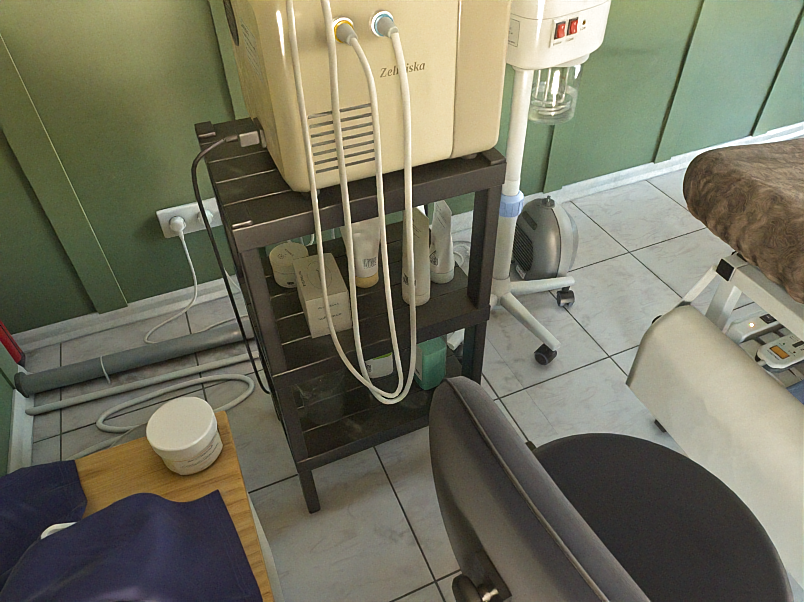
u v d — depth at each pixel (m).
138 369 1.519
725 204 0.807
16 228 1.378
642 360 1.046
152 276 1.604
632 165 2.110
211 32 1.283
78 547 0.590
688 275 1.759
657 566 0.631
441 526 1.200
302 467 1.101
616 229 1.932
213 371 1.511
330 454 1.111
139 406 1.433
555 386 1.460
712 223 0.828
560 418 1.390
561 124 1.841
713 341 0.950
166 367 1.523
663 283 1.734
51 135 1.283
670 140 2.094
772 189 0.779
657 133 2.057
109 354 1.490
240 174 0.817
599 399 1.429
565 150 1.918
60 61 1.203
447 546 1.170
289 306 1.029
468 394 0.507
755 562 0.633
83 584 0.544
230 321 1.643
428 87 0.717
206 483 0.726
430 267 1.051
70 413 1.420
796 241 0.730
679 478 0.706
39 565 0.573
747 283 0.938
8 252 1.405
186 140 1.409
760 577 0.621
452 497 0.537
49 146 1.287
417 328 0.985
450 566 1.141
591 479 0.705
